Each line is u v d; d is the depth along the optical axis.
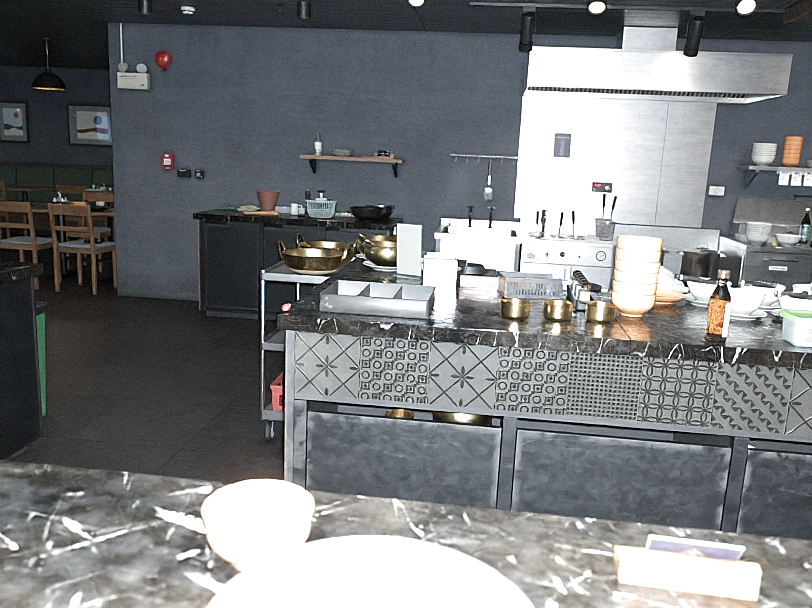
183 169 6.639
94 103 10.960
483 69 6.182
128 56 6.529
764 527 2.072
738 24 5.257
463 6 5.071
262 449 3.594
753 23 5.201
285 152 6.529
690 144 6.098
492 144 6.296
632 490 2.097
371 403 2.148
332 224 5.944
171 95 6.552
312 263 3.479
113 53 6.540
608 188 6.186
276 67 6.389
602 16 5.194
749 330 2.173
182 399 4.242
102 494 1.092
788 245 5.559
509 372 2.069
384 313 2.136
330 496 1.119
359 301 2.138
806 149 5.998
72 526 0.999
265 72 6.409
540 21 5.495
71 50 8.687
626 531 1.054
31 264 3.302
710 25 5.344
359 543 0.724
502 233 6.334
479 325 2.078
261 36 6.352
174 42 6.454
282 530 0.874
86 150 11.122
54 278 7.581
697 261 5.801
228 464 3.408
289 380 2.156
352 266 3.029
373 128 6.392
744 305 2.303
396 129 6.370
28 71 10.985
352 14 5.558
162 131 6.628
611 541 1.025
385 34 6.222
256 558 0.874
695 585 0.910
